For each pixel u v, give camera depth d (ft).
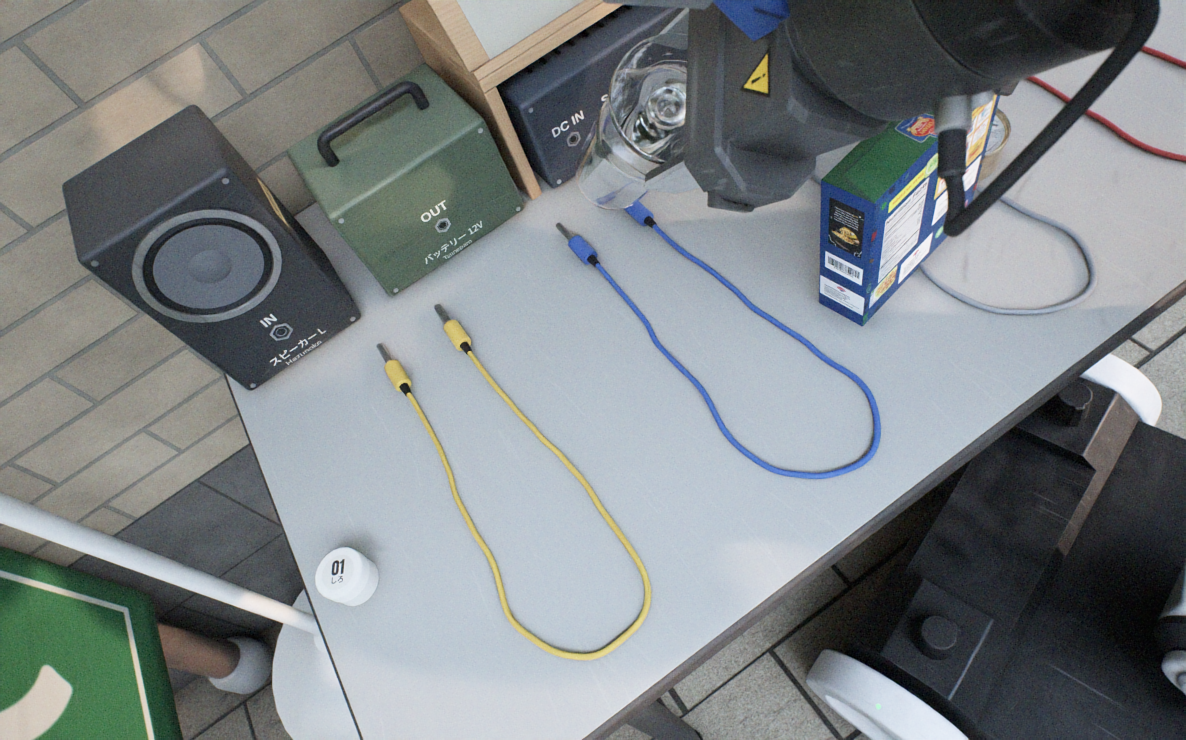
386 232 1.984
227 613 3.963
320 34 2.270
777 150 0.978
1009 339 1.593
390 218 1.961
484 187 2.060
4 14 1.836
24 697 1.693
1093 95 0.635
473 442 1.824
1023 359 1.561
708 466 1.623
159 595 3.574
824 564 1.464
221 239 1.740
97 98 2.064
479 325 2.025
